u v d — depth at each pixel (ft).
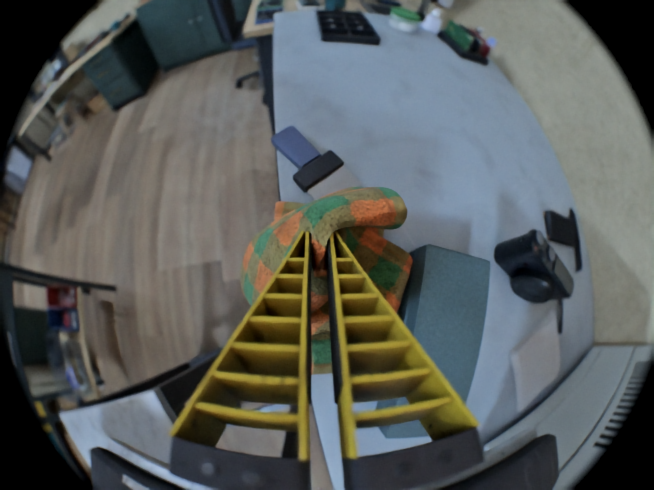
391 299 0.582
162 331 2.861
